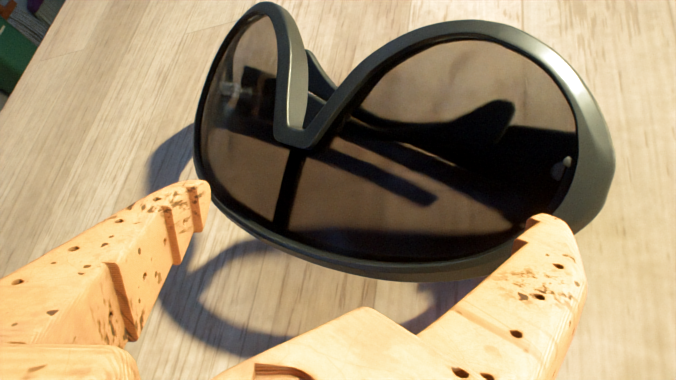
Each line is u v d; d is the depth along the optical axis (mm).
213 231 182
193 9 270
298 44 149
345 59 199
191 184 107
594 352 114
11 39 2155
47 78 302
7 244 233
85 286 72
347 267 126
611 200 129
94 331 74
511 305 70
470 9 183
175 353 162
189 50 251
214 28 251
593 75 149
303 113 145
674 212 121
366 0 211
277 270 162
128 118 243
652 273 117
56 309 66
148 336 171
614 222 126
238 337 155
